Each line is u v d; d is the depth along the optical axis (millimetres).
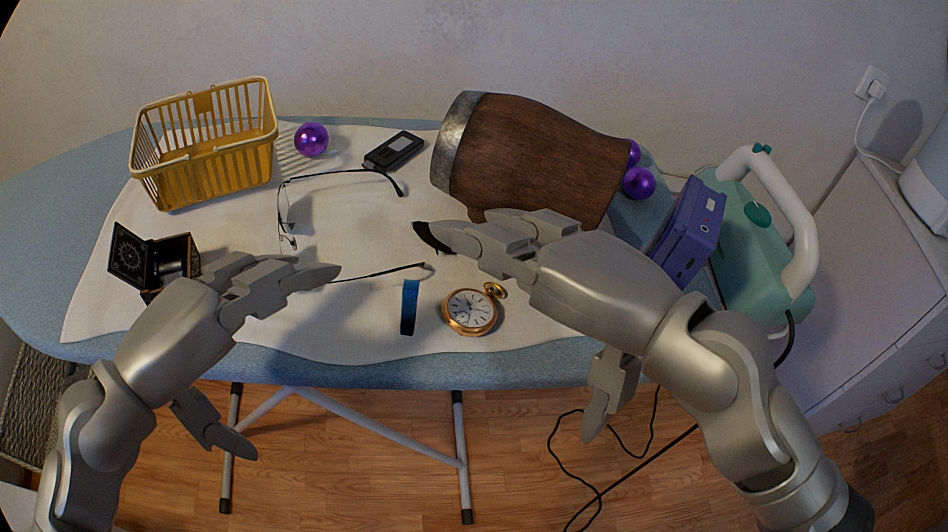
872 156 850
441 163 455
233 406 1142
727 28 675
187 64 620
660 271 290
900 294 775
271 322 400
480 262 317
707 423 247
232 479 1039
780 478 234
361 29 642
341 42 654
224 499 977
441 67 716
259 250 445
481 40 684
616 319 262
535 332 446
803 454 217
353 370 391
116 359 227
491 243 302
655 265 296
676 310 252
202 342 242
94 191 447
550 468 1240
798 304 484
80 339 334
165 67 611
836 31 657
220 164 503
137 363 221
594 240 305
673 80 763
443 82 738
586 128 463
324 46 654
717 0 633
